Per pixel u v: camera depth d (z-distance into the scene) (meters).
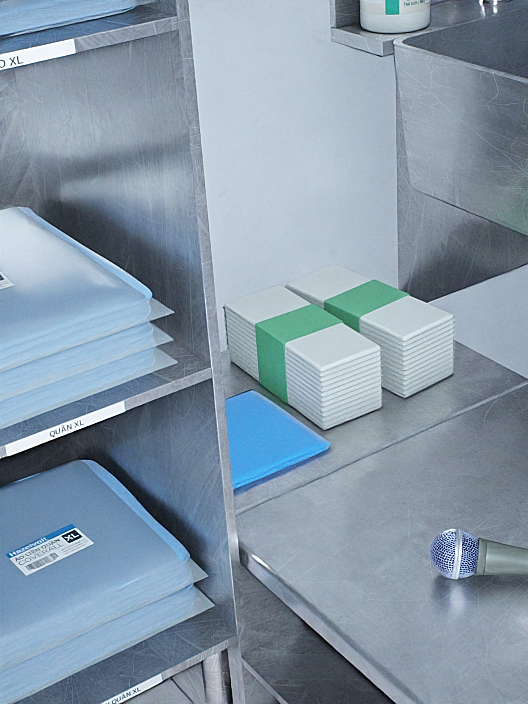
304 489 1.412
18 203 1.449
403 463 1.446
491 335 2.127
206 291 1.166
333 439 1.501
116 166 1.240
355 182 1.825
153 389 1.174
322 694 1.387
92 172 1.295
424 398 1.571
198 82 1.610
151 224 1.215
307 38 1.681
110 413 1.155
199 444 1.288
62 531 1.407
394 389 1.580
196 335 1.210
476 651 1.163
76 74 1.249
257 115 1.682
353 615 1.218
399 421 1.527
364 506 1.376
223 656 1.384
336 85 1.739
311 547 1.318
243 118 1.671
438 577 1.261
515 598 1.225
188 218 1.144
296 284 1.681
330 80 1.730
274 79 1.676
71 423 1.134
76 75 1.250
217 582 1.367
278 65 1.671
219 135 1.659
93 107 1.241
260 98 1.674
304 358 1.503
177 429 1.324
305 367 1.505
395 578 1.264
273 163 1.727
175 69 1.074
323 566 1.288
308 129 1.740
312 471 1.443
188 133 1.091
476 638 1.178
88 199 1.326
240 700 1.495
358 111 1.778
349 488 1.408
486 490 1.388
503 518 1.340
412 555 1.295
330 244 1.843
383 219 1.884
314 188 1.785
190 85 1.073
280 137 1.717
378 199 1.863
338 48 1.717
